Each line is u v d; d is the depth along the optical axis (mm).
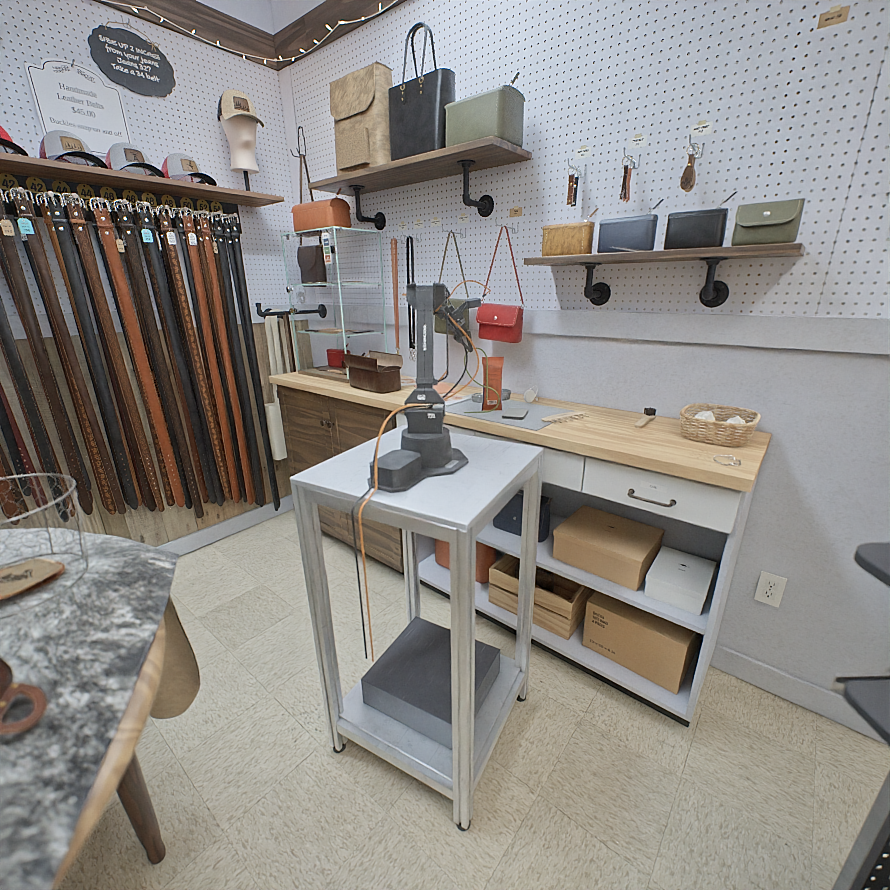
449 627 1869
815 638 1428
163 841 1153
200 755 1365
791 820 1184
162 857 1113
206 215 2082
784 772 1301
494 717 1314
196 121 2059
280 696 1560
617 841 1144
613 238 1356
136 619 716
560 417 1500
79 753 509
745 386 1361
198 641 1808
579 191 1510
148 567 850
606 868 1091
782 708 1497
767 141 1178
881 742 1383
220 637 1828
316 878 1078
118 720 547
